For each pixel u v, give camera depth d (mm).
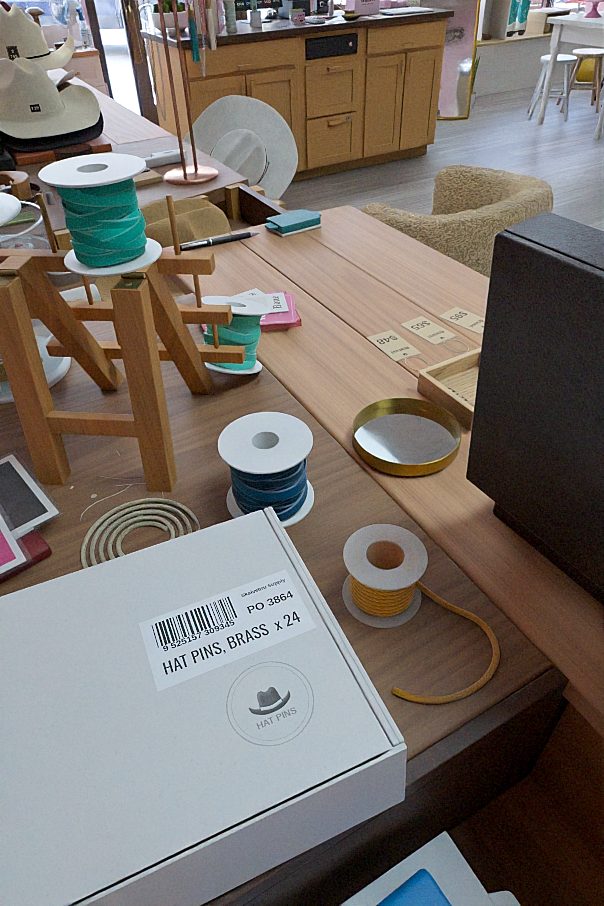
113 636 354
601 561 354
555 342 311
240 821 278
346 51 3845
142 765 299
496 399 372
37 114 1574
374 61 3966
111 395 641
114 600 373
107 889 260
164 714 318
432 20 4021
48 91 1575
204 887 291
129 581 384
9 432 599
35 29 1831
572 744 426
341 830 319
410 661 399
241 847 285
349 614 428
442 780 372
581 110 5545
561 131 5027
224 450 468
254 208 1310
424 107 4344
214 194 1335
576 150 4606
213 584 380
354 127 4159
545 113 5505
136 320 443
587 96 5965
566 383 317
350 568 458
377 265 863
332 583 448
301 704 319
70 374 675
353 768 294
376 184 4160
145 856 269
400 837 403
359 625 421
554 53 4863
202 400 629
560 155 4523
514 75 6204
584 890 434
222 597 372
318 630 353
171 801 286
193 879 282
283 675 332
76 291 1041
